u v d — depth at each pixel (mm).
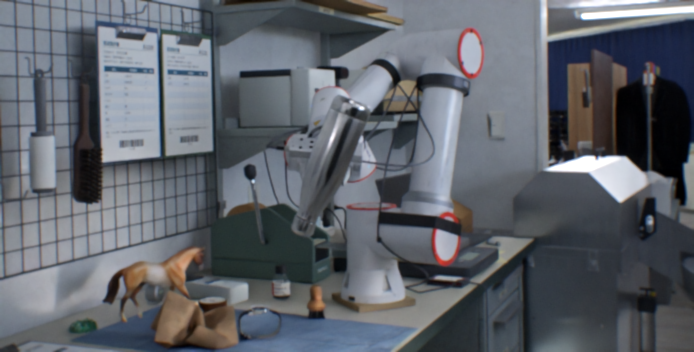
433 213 1753
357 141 1401
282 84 2324
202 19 2243
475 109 3771
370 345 1549
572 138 7097
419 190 1783
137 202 2075
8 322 1688
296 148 1471
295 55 2883
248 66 2585
